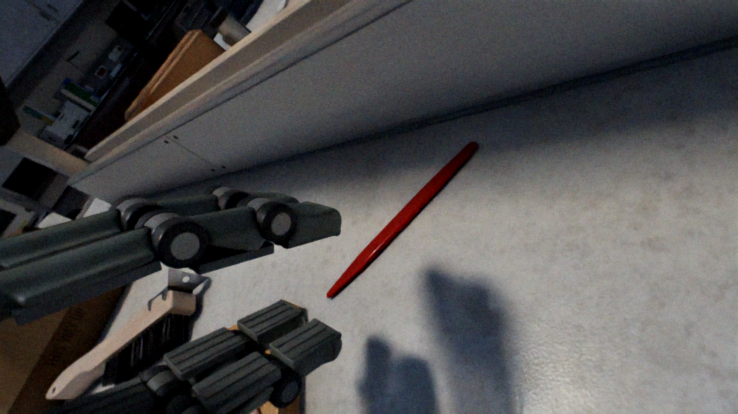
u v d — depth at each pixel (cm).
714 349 13.2
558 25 19.5
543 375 16.1
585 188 19.0
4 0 343.1
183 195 59.1
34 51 354.5
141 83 439.0
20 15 350.6
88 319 51.0
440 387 18.6
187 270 44.3
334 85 28.5
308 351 16.2
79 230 11.8
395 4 21.2
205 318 36.2
